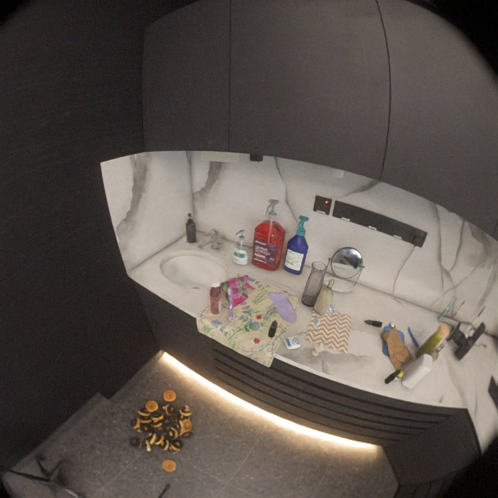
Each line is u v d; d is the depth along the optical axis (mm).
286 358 657
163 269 1183
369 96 348
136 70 632
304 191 935
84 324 866
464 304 566
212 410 1210
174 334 1159
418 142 326
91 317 901
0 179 353
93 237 818
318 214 951
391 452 565
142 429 957
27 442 434
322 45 322
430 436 341
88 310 877
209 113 639
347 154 479
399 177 414
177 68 583
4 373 460
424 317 713
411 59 185
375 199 749
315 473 706
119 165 805
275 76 457
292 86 452
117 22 375
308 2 223
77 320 822
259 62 450
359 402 590
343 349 658
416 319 715
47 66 289
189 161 1200
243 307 870
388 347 602
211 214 1332
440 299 683
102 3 227
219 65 512
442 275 643
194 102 641
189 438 1009
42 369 708
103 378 1036
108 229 880
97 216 805
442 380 392
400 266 795
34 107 353
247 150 646
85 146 629
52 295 677
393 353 591
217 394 1324
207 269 1267
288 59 403
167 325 1146
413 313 752
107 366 1058
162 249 1251
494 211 198
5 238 434
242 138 632
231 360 930
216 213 1306
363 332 715
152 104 735
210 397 1301
